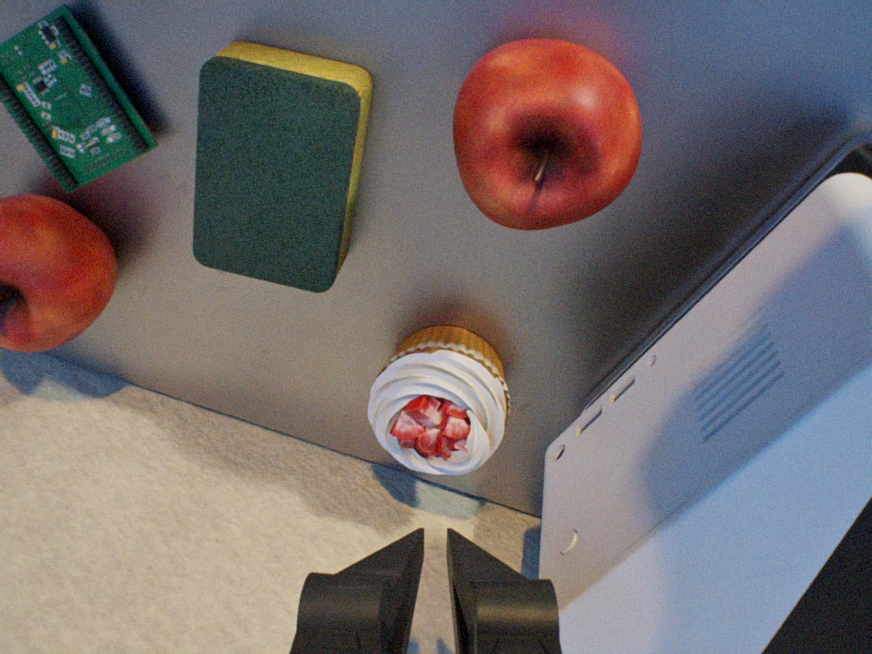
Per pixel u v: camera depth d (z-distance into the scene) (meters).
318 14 0.354
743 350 0.277
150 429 0.456
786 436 0.235
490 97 0.307
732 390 0.271
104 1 0.364
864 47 0.329
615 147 0.309
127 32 0.370
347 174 0.356
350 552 0.429
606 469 0.312
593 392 0.426
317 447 0.481
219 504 0.429
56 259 0.380
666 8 0.333
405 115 0.371
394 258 0.409
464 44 0.352
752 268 0.301
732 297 0.302
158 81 0.380
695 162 0.363
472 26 0.348
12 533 0.383
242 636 0.375
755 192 0.366
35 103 0.381
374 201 0.395
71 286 0.383
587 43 0.344
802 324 0.256
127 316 0.451
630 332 0.411
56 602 0.362
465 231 0.396
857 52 0.331
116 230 0.424
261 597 0.393
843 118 0.344
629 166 0.318
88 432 0.442
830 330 0.243
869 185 0.281
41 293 0.377
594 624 0.285
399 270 0.412
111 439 0.443
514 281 0.406
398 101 0.369
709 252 0.383
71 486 0.412
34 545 0.381
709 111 0.351
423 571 0.432
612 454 0.315
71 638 0.352
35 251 0.377
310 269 0.381
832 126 0.347
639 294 0.400
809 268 0.270
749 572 0.263
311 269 0.381
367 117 0.369
